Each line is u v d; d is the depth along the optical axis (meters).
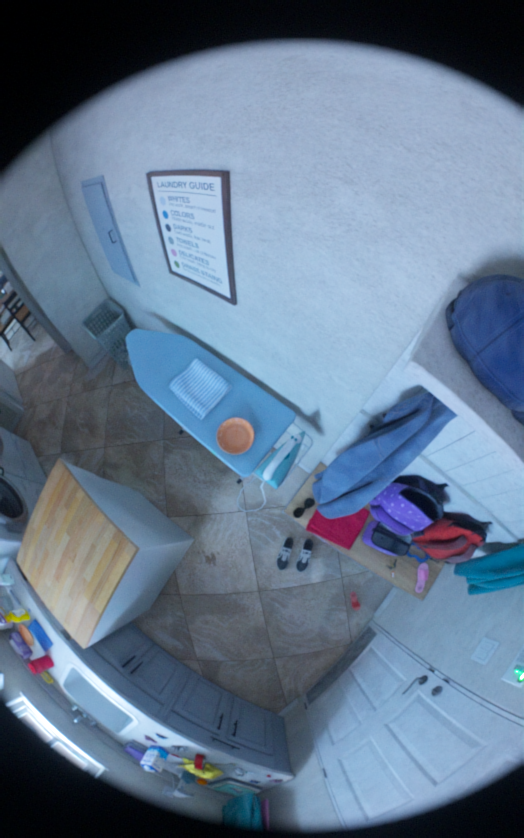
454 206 0.234
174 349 1.223
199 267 0.748
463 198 0.212
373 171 0.255
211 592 1.629
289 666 1.478
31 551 0.731
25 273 0.772
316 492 1.155
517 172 0.105
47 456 1.731
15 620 0.445
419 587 1.341
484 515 0.798
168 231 0.643
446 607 1.095
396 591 1.686
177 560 1.592
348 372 0.786
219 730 0.738
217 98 0.144
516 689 0.309
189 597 1.590
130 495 1.516
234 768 0.447
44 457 1.721
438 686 0.647
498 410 0.248
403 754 0.361
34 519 0.794
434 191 0.232
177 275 0.846
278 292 0.672
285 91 0.126
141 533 1.072
